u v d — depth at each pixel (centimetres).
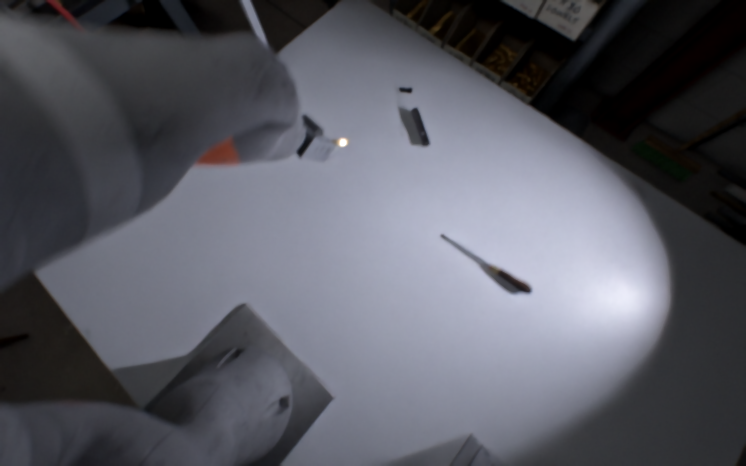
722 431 64.7
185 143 21.3
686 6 129.4
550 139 86.0
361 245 77.5
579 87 181.8
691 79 131.4
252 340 70.0
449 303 73.0
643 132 172.3
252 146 32.5
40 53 14.6
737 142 152.4
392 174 83.3
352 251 77.0
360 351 70.1
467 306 72.8
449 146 85.7
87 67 16.4
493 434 64.9
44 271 76.3
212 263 76.5
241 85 24.8
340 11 101.1
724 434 64.5
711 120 153.0
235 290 74.5
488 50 104.1
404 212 80.0
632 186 81.5
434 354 69.7
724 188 161.7
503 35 106.3
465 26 105.0
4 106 12.5
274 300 73.7
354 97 90.9
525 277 74.7
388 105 89.9
